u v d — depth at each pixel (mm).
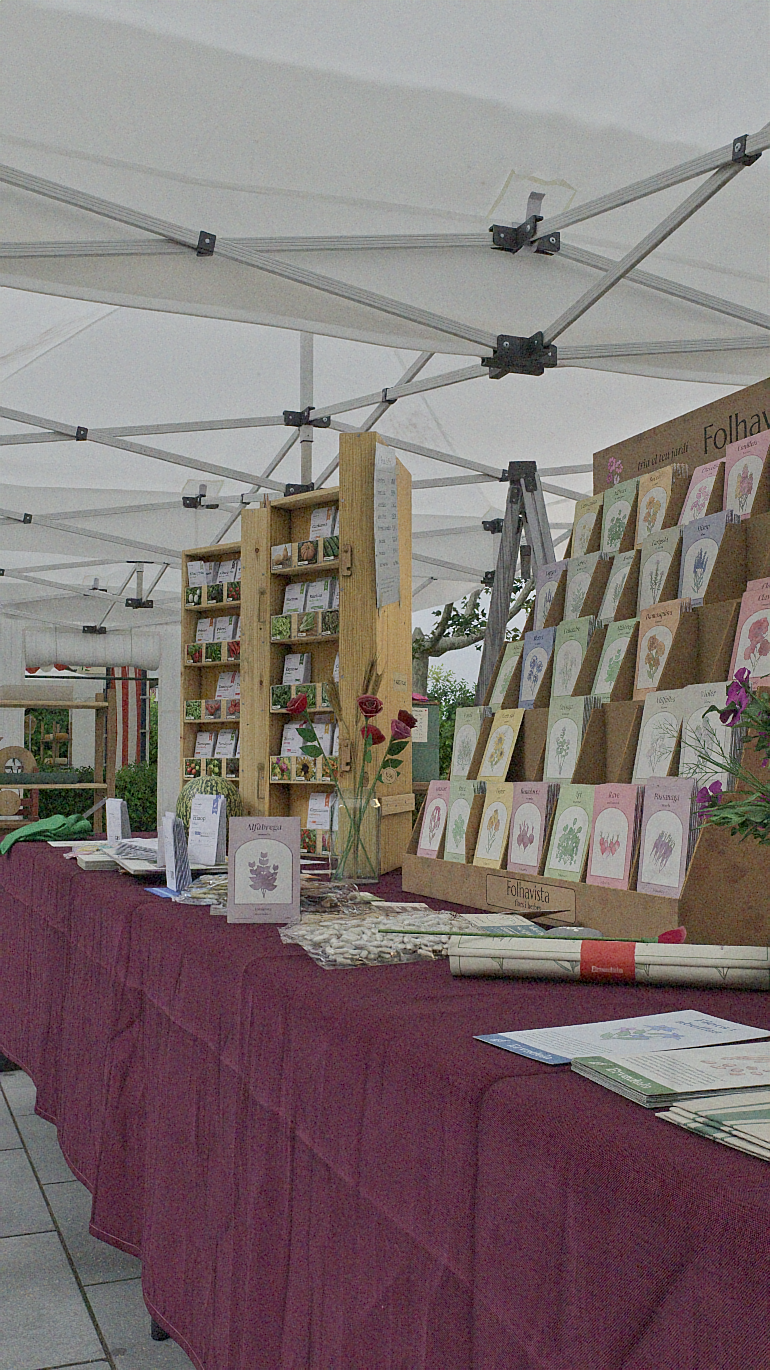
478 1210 804
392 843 2455
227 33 2282
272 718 2945
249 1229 1229
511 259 2833
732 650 1534
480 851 1840
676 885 1390
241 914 1634
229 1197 1339
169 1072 1596
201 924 1622
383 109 2487
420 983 1183
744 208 2875
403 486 2611
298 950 1394
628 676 1729
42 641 8377
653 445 2055
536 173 2723
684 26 2409
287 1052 1182
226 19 2256
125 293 2508
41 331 4412
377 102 2468
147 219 2481
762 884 1399
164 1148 1588
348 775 2328
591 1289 679
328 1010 1097
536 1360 716
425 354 3345
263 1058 1238
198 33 2275
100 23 2240
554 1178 720
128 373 4872
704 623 1635
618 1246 661
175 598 7198
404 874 2051
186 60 2322
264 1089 1227
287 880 1644
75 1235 2550
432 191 2718
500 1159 783
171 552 5578
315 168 2599
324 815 2856
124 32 2263
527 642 2021
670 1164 648
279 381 5039
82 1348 2056
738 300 3062
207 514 5699
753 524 1670
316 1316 1046
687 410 4528
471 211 2793
